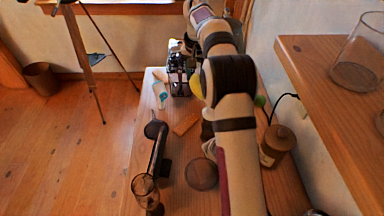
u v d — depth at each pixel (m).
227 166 0.244
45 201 1.490
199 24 0.342
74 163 1.688
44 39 1.975
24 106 2.092
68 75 2.299
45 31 1.914
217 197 0.635
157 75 0.994
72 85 2.309
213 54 0.277
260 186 0.241
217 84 0.241
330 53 0.384
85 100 2.159
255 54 1.100
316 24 0.589
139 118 0.836
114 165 1.682
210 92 0.249
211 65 0.251
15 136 1.853
